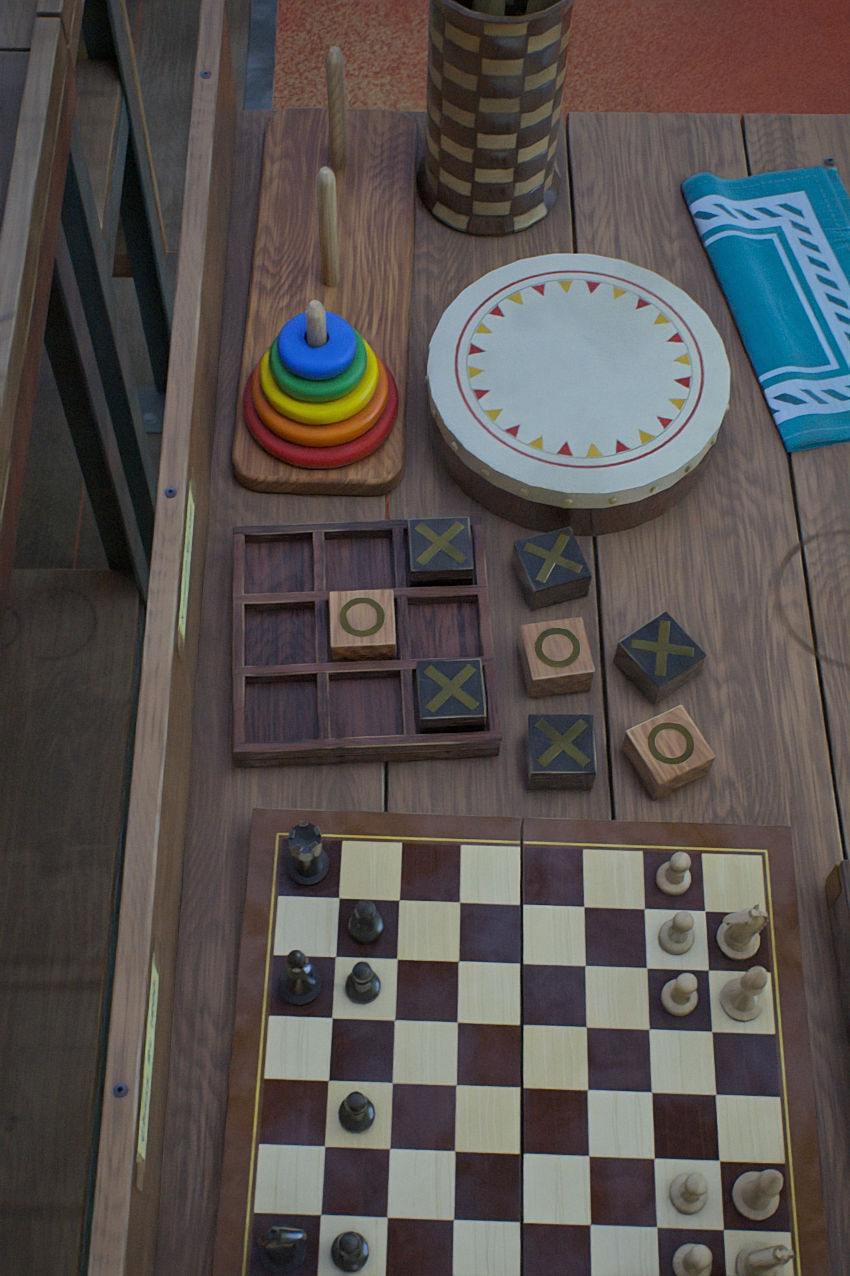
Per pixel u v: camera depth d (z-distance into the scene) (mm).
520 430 975
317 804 910
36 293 1031
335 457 991
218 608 971
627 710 941
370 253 1087
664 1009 830
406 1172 790
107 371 1501
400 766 922
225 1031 847
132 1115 727
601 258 1042
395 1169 790
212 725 933
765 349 1059
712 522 1004
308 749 902
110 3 1436
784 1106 807
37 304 1034
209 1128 823
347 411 975
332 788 915
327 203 1005
